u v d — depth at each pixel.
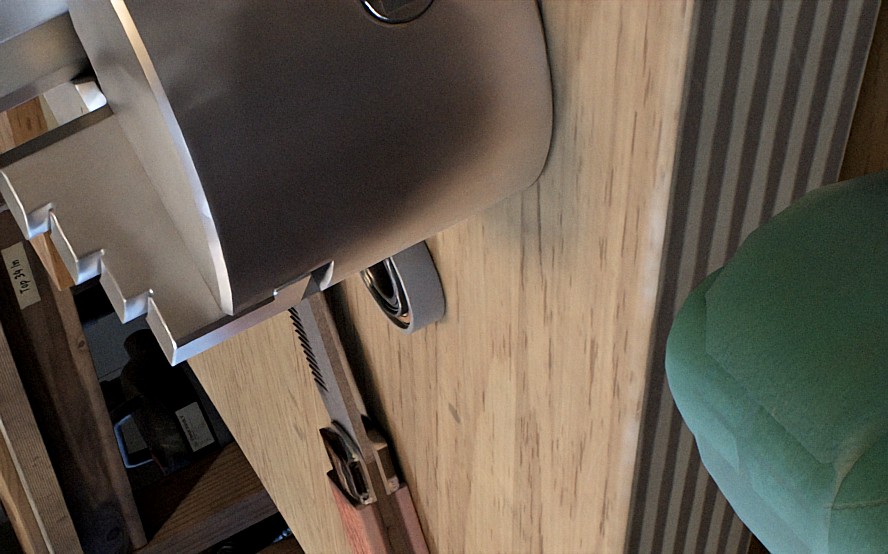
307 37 0.303
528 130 0.328
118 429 3.445
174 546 3.067
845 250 0.118
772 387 0.117
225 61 0.301
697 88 0.287
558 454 0.410
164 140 0.310
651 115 0.296
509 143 0.328
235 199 0.311
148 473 6.168
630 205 0.318
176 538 3.051
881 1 0.318
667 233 0.314
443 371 0.459
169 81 0.300
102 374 5.352
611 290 0.342
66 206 0.334
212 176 0.307
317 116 0.309
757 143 0.306
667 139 0.296
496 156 0.329
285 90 0.305
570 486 0.413
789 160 0.314
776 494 0.116
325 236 0.325
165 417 3.401
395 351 0.489
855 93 0.308
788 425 0.115
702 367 0.124
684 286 0.330
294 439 0.654
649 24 0.282
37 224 0.338
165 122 0.303
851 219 0.119
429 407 0.484
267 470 0.726
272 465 0.712
